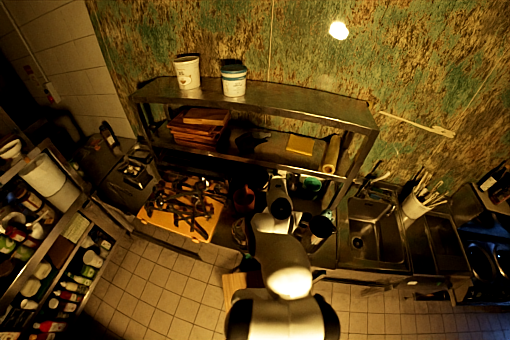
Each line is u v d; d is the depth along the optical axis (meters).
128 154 1.412
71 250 1.009
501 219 0.831
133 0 0.690
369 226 1.362
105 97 1.265
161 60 0.965
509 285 0.716
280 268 0.307
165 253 1.697
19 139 0.660
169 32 0.826
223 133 1.109
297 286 0.290
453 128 0.807
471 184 1.003
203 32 0.811
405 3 0.502
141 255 1.646
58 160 0.881
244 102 0.760
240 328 0.239
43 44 0.913
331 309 0.277
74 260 1.273
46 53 0.978
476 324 1.089
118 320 1.184
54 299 0.844
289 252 0.344
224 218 1.085
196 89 0.859
